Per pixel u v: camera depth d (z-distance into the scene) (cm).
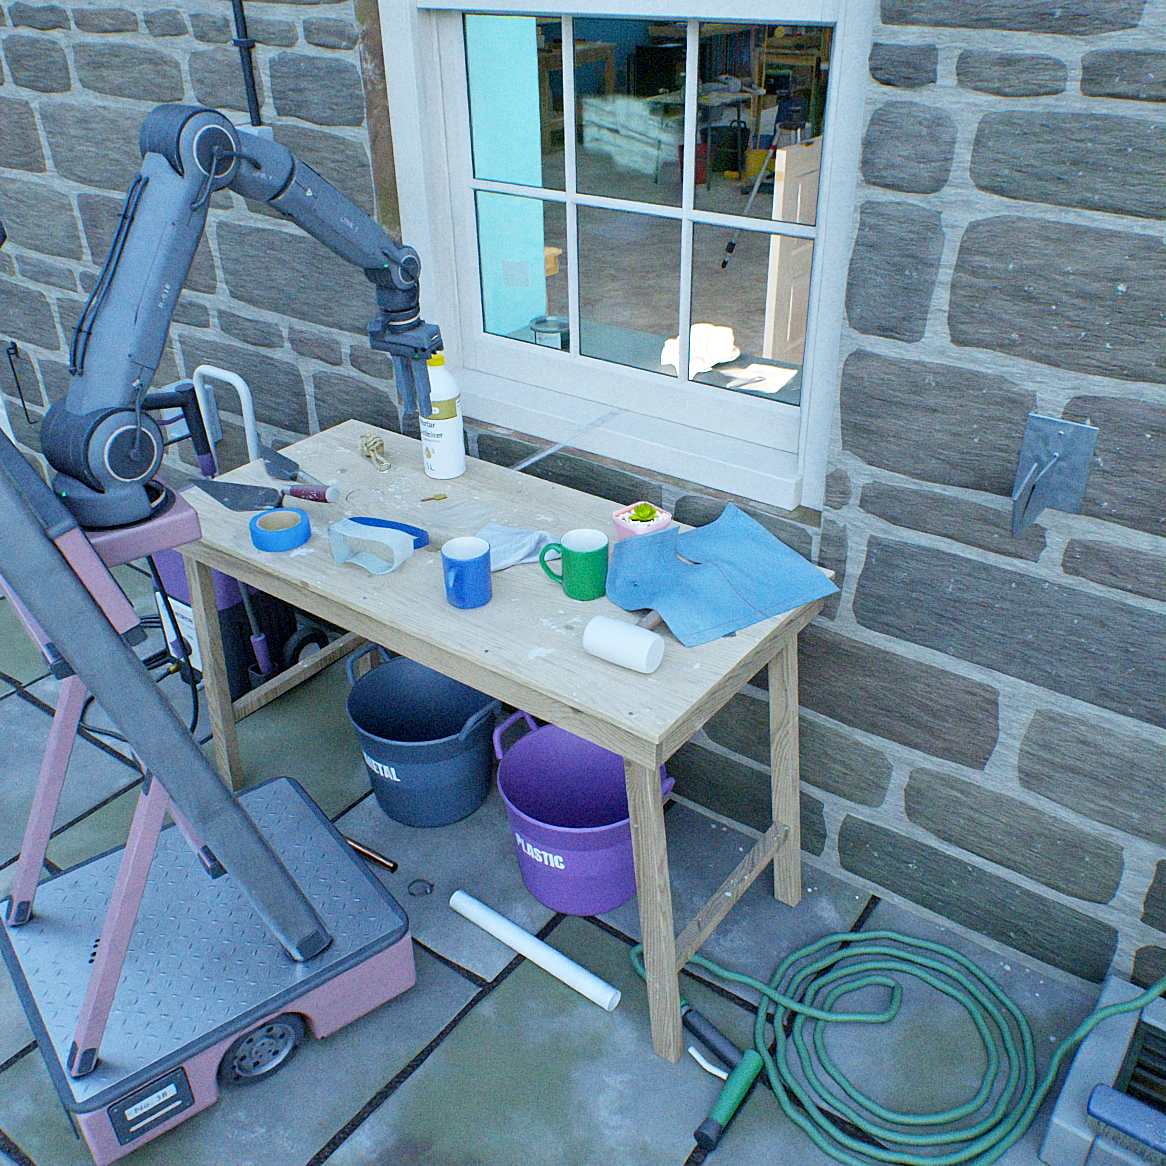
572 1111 184.5
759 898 223.9
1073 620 172.4
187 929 194.7
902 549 185.7
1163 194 140.6
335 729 273.3
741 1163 176.3
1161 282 144.9
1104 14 136.2
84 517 151.2
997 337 161.0
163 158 146.4
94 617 140.4
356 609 183.6
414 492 218.4
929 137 154.6
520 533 202.6
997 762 192.6
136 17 245.7
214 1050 176.9
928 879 213.2
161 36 243.3
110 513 151.1
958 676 189.7
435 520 208.0
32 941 192.9
